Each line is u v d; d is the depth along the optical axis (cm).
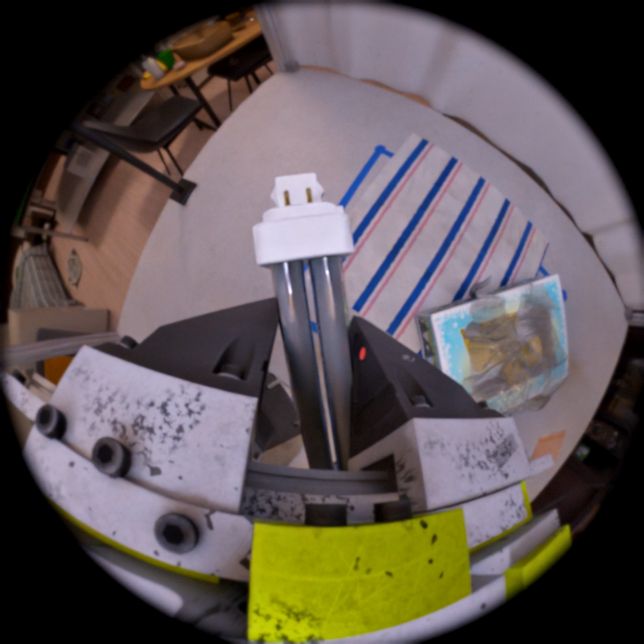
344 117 36.1
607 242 25.5
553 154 23.1
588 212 25.3
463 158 34.0
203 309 42.6
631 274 22.4
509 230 34.2
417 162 35.4
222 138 39.4
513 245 34.3
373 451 5.7
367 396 7.0
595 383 32.6
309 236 7.0
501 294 27.6
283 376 41.6
